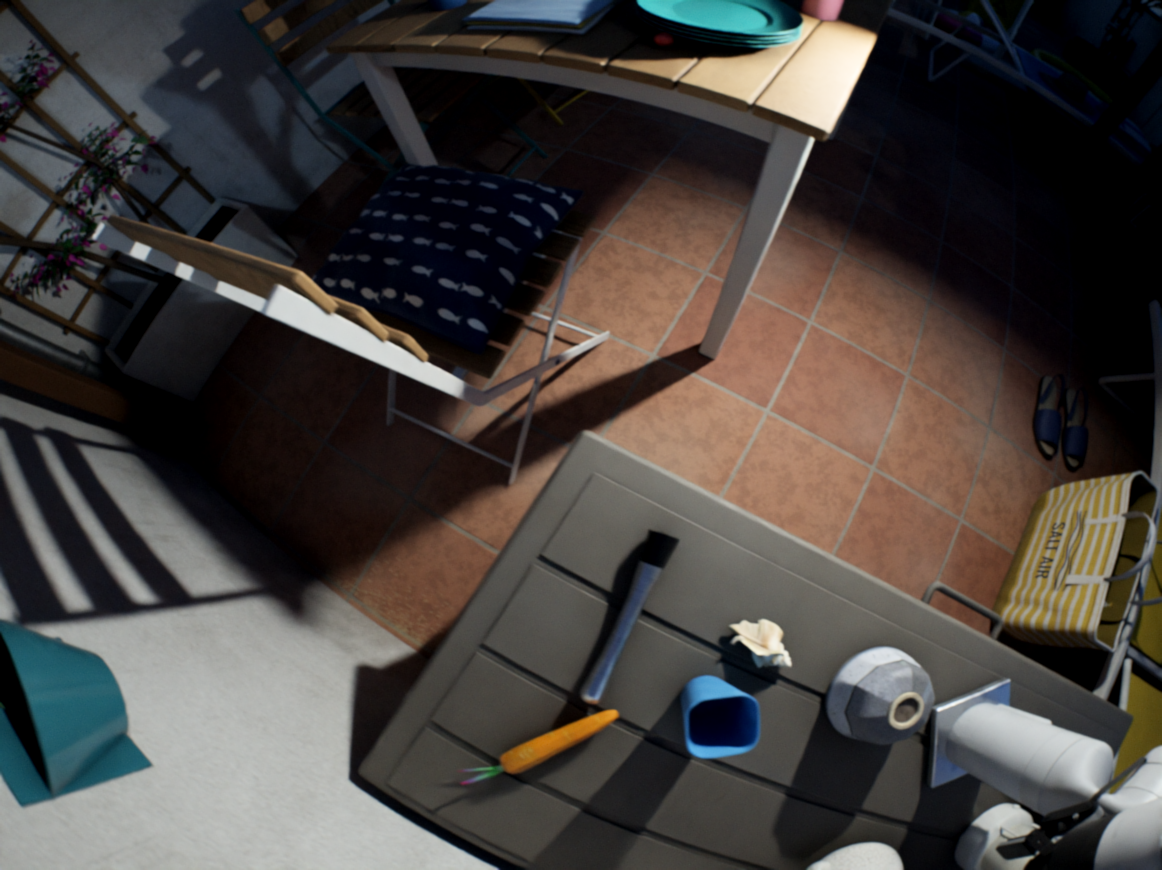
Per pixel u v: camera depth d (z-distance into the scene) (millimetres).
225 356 1243
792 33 388
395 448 1111
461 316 593
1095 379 979
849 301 1109
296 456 1132
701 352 1090
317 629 807
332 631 838
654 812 405
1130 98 608
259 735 429
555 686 456
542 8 448
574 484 508
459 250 588
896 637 429
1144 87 510
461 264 587
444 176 634
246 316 1250
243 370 1220
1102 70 1059
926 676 360
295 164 1249
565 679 455
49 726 172
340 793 415
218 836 244
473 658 467
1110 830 78
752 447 1039
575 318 1155
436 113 812
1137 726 412
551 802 417
